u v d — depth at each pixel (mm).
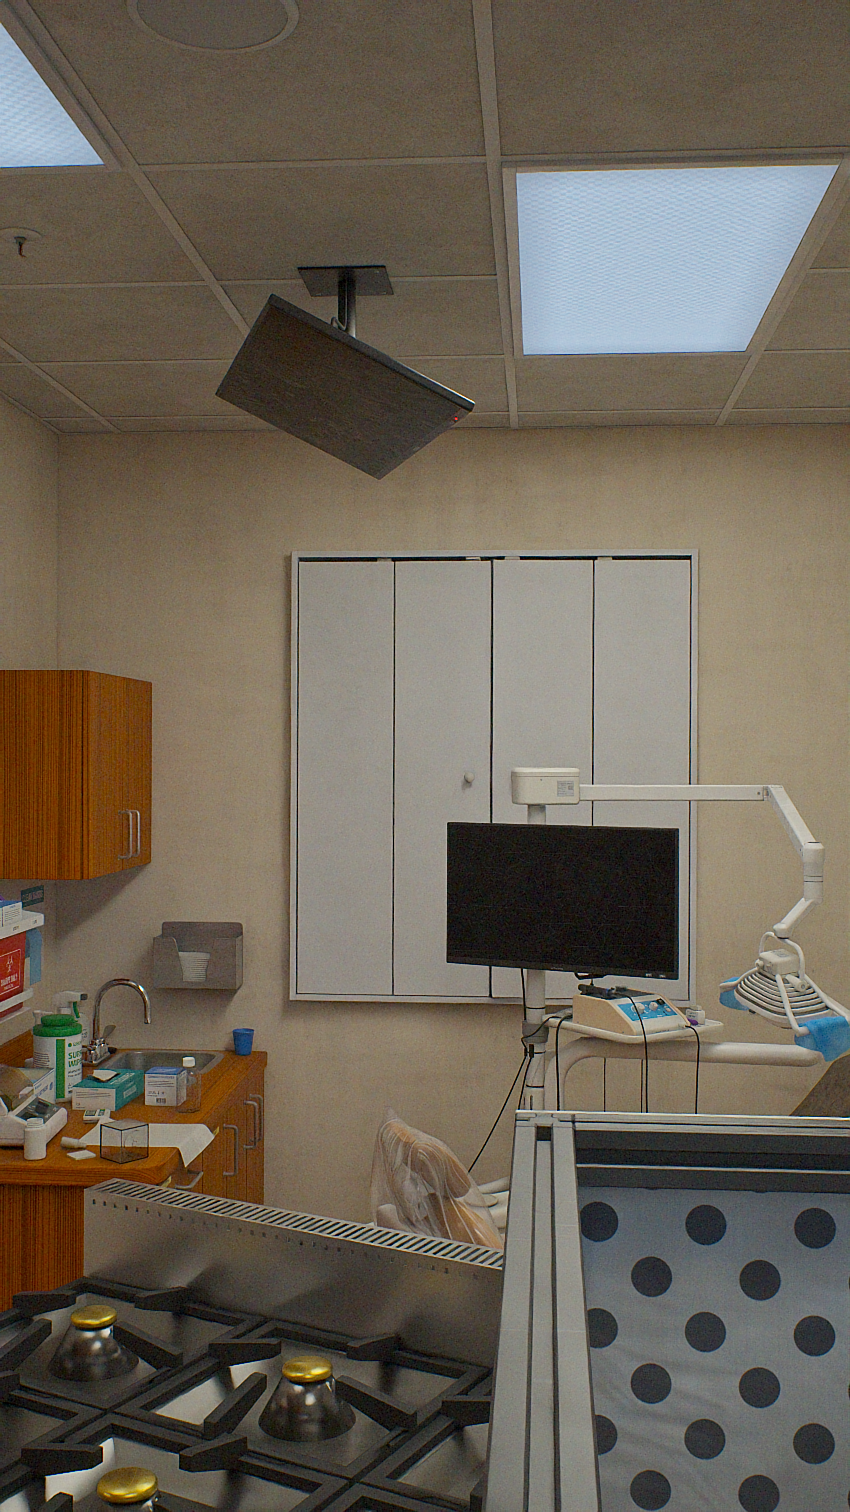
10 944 3879
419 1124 4528
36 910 4431
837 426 4428
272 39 2051
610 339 3508
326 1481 1856
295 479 4554
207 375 3891
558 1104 3653
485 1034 4512
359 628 4489
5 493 4161
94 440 4602
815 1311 1022
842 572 4428
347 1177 4545
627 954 3580
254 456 4564
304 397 3129
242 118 2318
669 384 3963
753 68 2142
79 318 3387
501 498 4506
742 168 2485
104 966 4602
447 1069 4521
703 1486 1029
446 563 4469
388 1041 4535
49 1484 1889
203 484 4576
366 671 4488
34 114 2287
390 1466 1896
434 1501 1808
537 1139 1007
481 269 3032
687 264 2970
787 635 4441
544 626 4438
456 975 4468
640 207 2663
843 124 2330
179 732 4583
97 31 2041
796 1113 4425
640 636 4424
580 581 4436
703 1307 1028
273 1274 2395
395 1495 1822
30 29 2031
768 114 2295
